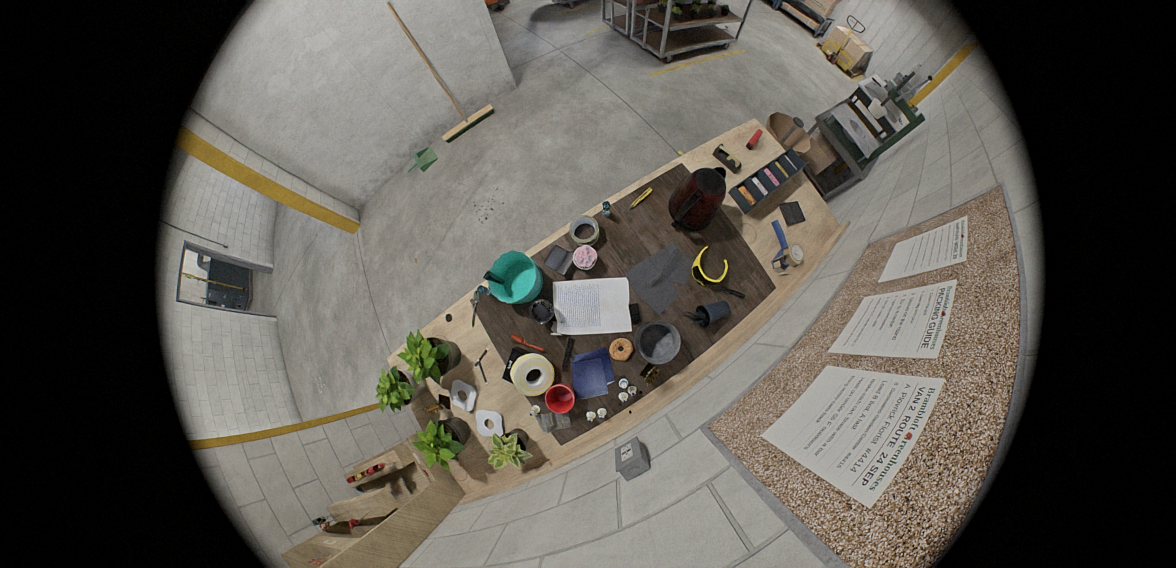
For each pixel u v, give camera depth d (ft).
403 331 6.060
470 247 6.440
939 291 0.624
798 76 7.676
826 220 3.288
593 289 3.209
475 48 5.206
